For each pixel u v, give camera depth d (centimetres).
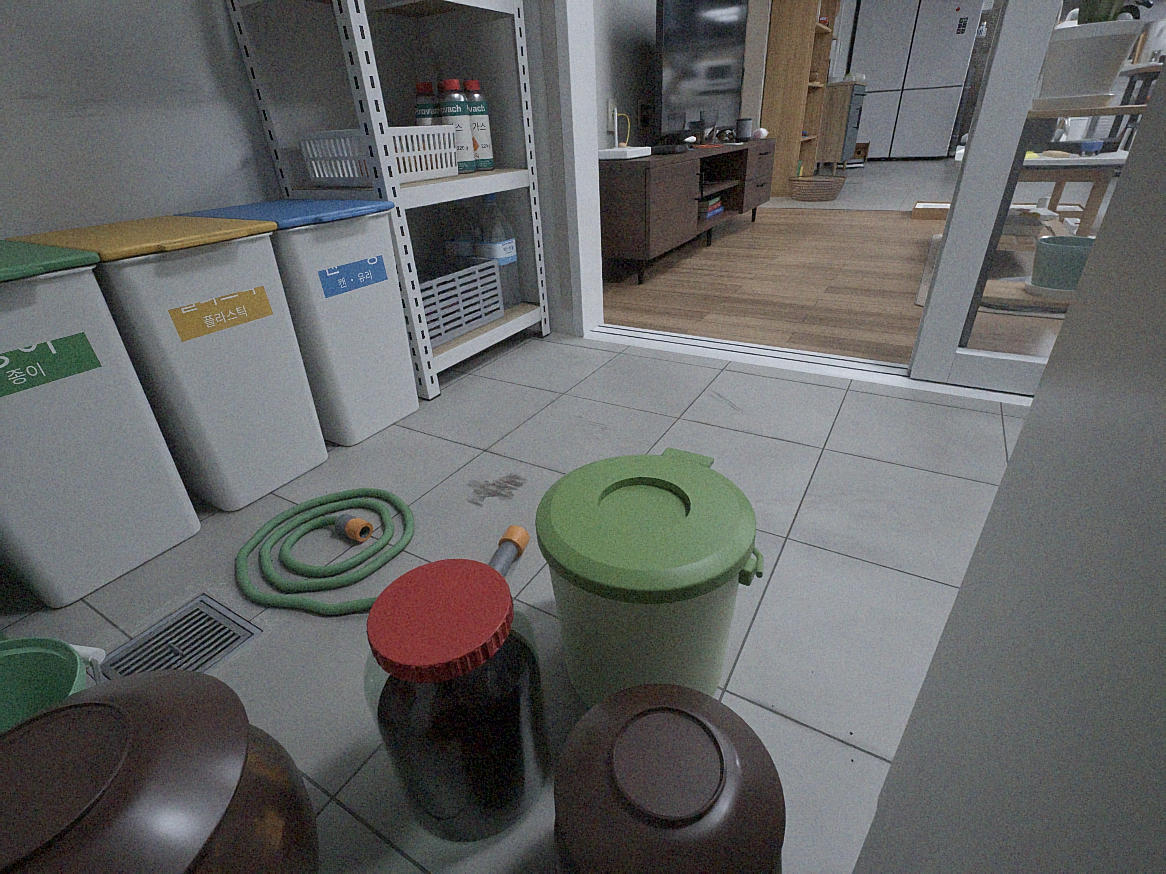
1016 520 24.2
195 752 34.7
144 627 75.7
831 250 260.2
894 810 35.6
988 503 90.4
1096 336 19.9
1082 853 12.3
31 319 68.9
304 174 132.0
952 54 609.2
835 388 130.6
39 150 92.9
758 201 317.9
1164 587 11.7
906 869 28.4
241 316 90.4
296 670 68.4
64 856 28.9
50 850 29.0
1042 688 16.8
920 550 81.6
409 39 148.5
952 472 98.5
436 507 96.7
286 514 95.0
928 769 29.0
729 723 41.3
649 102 268.7
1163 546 12.2
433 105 139.1
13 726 37.6
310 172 124.6
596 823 35.7
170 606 78.9
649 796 35.7
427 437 119.1
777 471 101.5
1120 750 11.9
